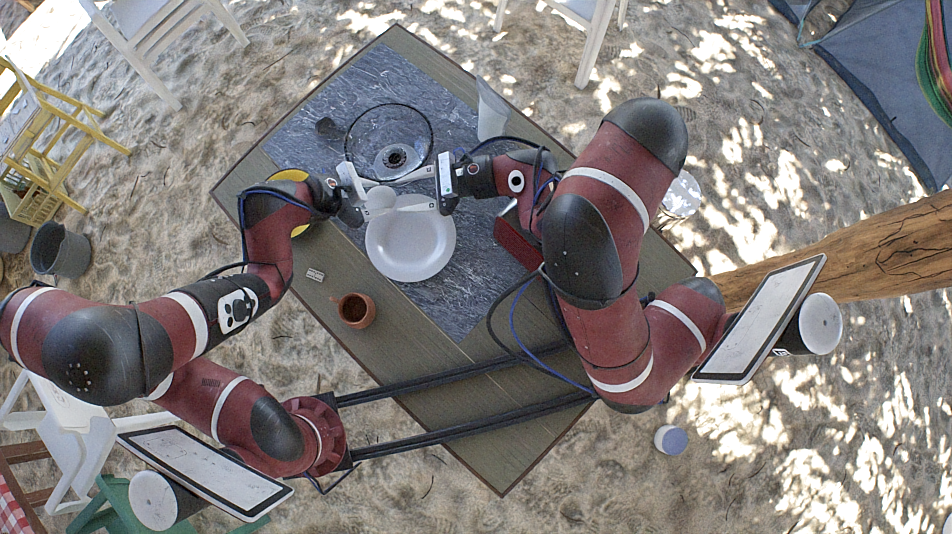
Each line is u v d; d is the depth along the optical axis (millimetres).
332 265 1138
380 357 1097
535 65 2075
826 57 2098
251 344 1854
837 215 1938
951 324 1819
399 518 1721
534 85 2054
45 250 1775
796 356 1815
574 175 427
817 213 1943
